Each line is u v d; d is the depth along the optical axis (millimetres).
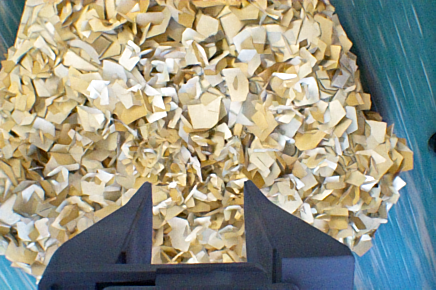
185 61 295
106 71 294
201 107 304
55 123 302
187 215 319
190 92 301
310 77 296
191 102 301
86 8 288
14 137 307
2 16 323
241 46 293
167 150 308
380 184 336
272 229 205
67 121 302
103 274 175
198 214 321
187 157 309
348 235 335
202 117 302
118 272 175
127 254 193
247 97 294
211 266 178
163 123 300
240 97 296
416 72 371
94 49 290
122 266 178
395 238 407
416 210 402
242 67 298
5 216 309
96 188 305
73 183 307
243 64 298
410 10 357
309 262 183
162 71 294
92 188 305
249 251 241
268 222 211
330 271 184
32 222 308
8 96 304
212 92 302
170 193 313
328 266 184
